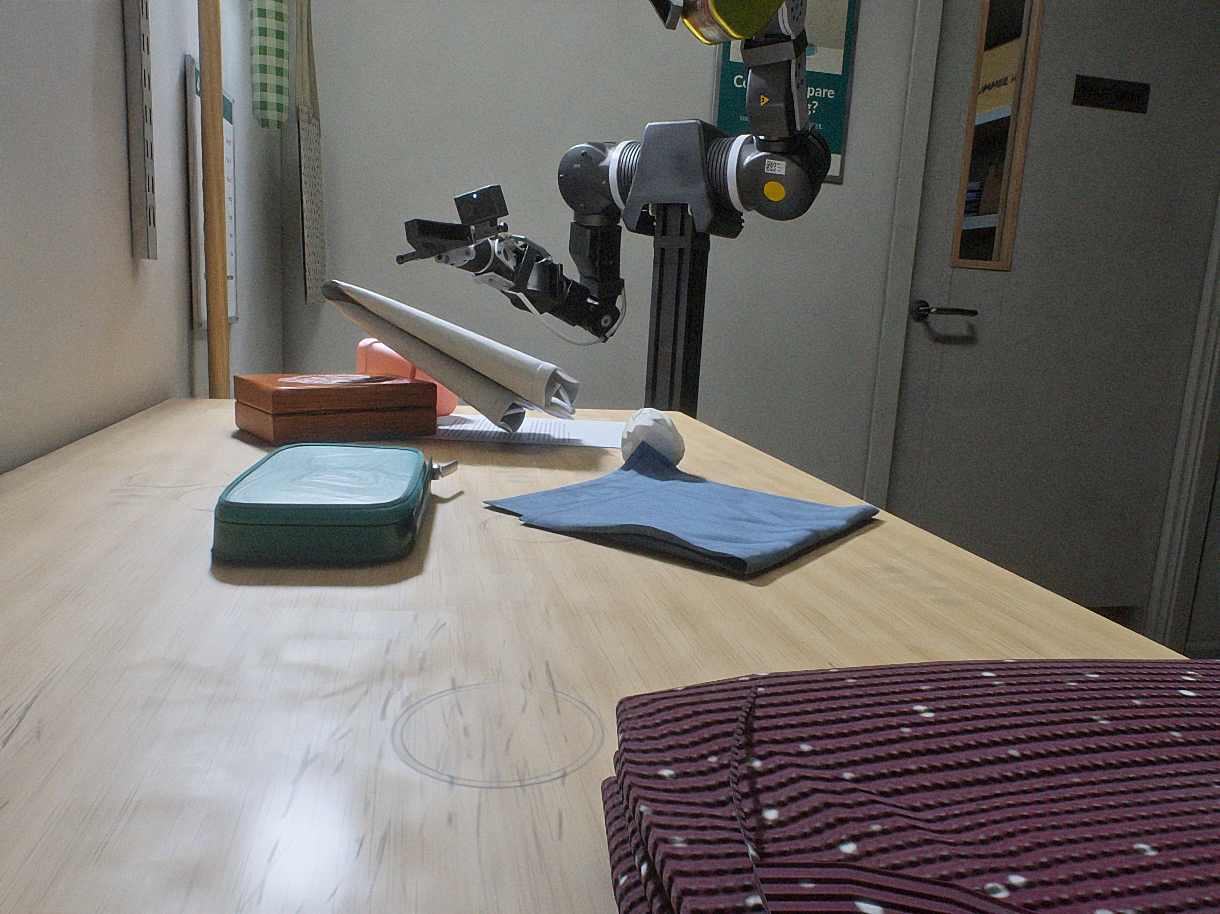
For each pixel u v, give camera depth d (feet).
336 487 1.533
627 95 6.059
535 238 6.100
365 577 1.360
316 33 5.569
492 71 5.840
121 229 2.648
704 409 6.603
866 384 6.859
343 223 5.810
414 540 1.465
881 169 6.562
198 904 0.635
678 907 0.438
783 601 1.359
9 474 1.892
